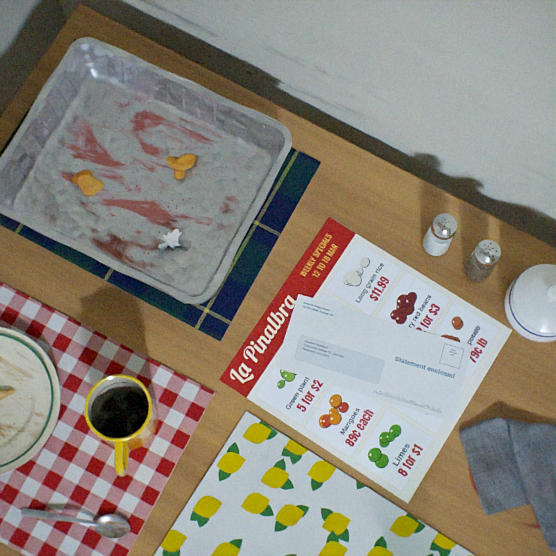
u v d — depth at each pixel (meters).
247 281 1.441
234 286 1.439
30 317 1.423
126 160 1.485
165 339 1.420
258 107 1.517
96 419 1.358
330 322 1.428
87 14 1.555
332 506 1.359
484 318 1.434
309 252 1.456
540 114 1.251
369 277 1.447
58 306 1.431
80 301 1.434
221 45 1.530
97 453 1.374
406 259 1.456
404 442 1.385
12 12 1.567
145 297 1.433
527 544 1.352
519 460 1.364
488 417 1.397
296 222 1.469
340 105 1.503
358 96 1.450
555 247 1.551
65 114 1.500
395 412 1.396
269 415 1.394
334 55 1.383
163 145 1.492
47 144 1.486
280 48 1.444
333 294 1.440
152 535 1.349
